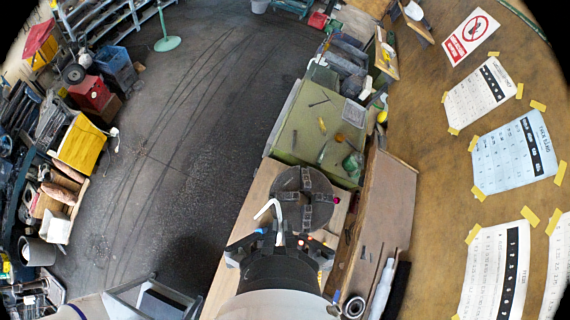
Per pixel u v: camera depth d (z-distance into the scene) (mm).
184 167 1523
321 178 739
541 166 123
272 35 2250
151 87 1647
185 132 1606
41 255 748
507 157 209
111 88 1532
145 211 1348
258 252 204
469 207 287
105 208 1251
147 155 1469
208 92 1770
